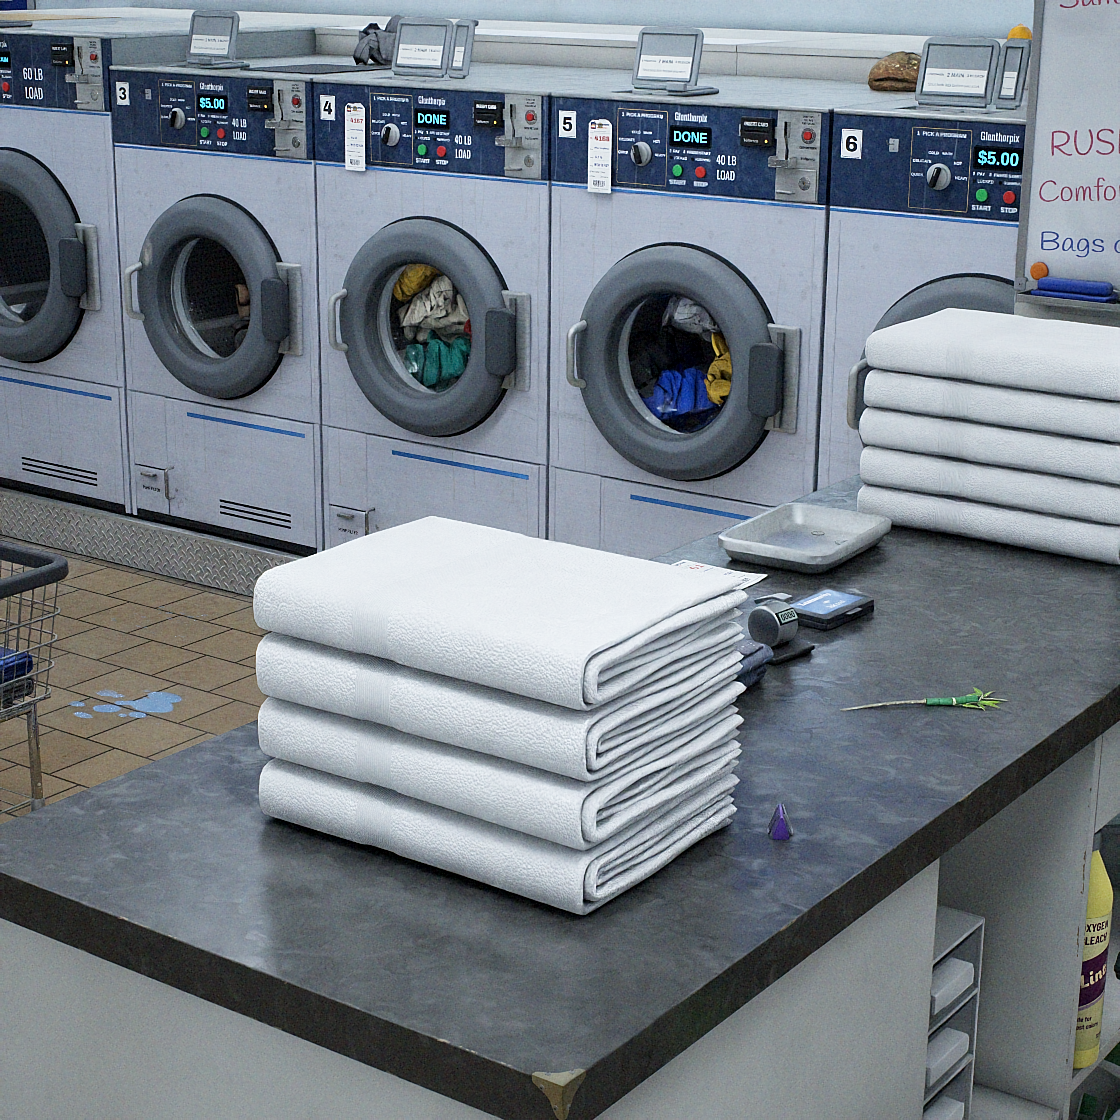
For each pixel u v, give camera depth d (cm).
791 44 580.2
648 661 170.9
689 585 179.3
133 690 531.9
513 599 175.0
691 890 175.2
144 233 601.9
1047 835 232.6
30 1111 185.8
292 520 593.2
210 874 177.4
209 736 501.8
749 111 478.4
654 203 499.0
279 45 649.9
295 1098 164.4
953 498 279.8
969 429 274.1
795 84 541.0
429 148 534.6
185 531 619.0
